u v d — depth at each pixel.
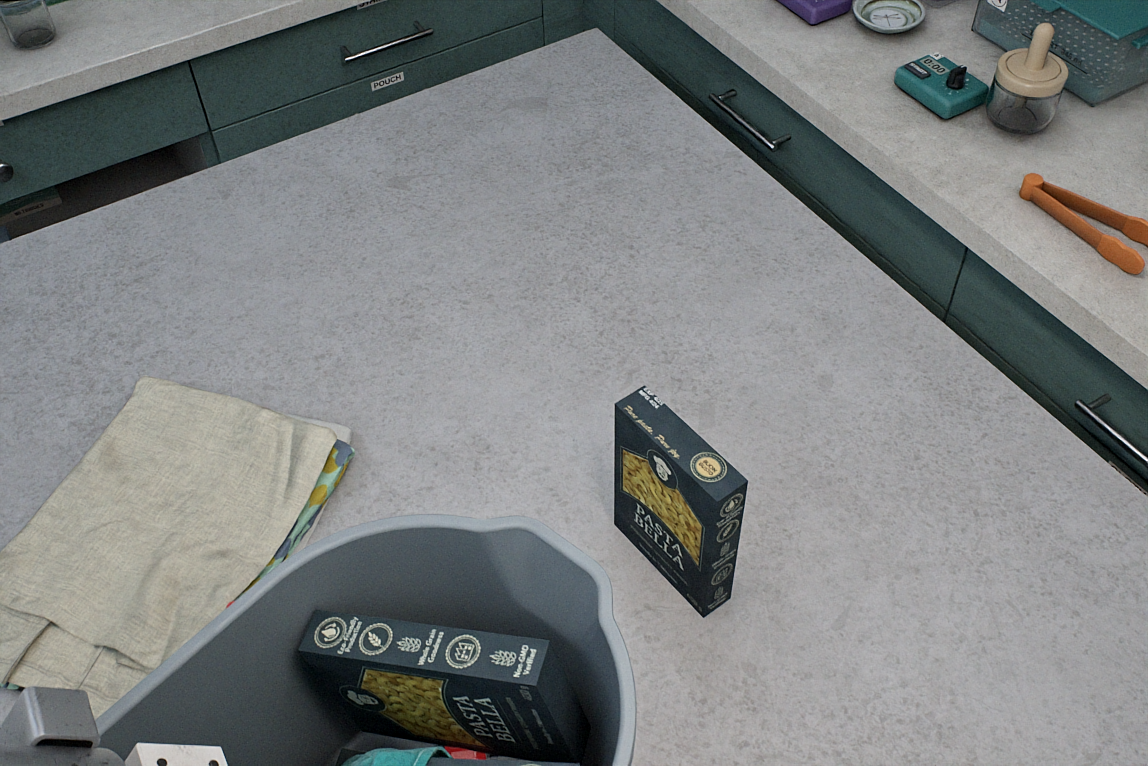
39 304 1.394
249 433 1.196
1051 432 1.213
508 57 1.995
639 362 1.299
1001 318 1.388
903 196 1.457
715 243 1.428
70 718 0.608
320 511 1.172
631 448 1.028
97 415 1.272
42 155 1.666
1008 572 1.102
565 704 0.835
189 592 1.087
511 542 0.851
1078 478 1.173
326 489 1.159
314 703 0.932
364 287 1.395
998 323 1.397
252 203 1.509
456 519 0.847
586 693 0.879
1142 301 1.217
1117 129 1.414
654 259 1.412
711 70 1.730
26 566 1.110
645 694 1.030
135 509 1.154
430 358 1.313
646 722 1.013
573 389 1.275
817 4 1.572
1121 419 1.283
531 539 0.845
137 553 1.128
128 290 1.405
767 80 1.551
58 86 1.575
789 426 1.230
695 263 1.405
